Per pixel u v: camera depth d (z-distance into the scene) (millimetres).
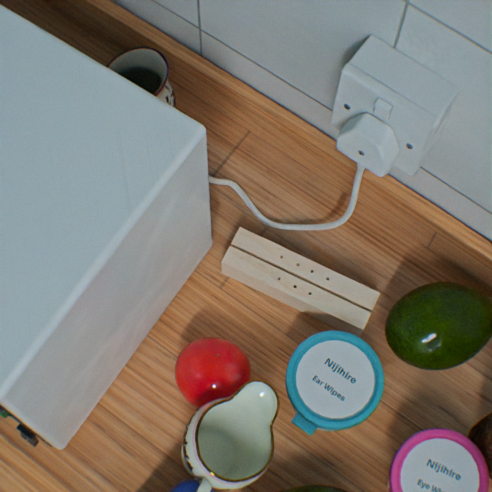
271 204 887
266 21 760
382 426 805
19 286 591
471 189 768
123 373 819
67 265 598
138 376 818
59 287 592
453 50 631
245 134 916
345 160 840
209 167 901
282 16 738
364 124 679
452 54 635
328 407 752
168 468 787
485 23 585
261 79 851
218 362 757
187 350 772
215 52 865
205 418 766
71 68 657
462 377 824
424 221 830
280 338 835
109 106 645
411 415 809
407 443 740
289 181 897
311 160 879
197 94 923
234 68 867
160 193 627
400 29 651
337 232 877
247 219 880
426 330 762
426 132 657
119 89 651
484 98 653
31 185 620
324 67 762
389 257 868
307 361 767
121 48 949
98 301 636
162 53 896
